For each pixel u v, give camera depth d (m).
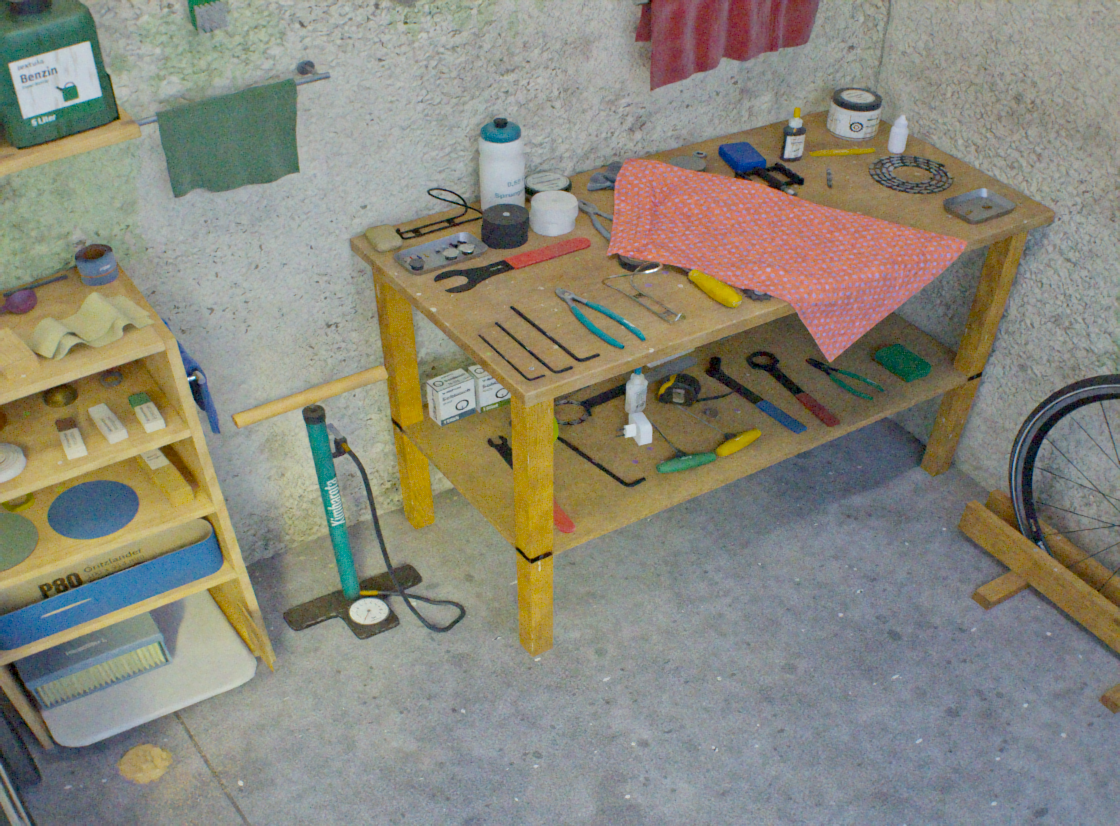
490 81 2.070
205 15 1.665
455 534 2.670
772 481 2.802
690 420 2.455
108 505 2.016
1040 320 2.420
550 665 2.403
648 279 2.046
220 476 2.379
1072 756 2.225
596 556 2.625
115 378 1.977
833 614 2.504
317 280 2.179
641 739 2.271
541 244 2.125
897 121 2.353
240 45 1.779
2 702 2.297
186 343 2.119
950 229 2.185
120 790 2.156
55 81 1.430
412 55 1.954
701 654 2.426
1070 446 2.503
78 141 1.489
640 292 2.009
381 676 2.377
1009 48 2.156
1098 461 2.452
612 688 2.362
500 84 2.086
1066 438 2.505
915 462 2.853
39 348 1.714
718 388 2.531
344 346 2.321
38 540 1.955
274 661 2.400
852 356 2.617
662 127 2.353
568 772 2.214
